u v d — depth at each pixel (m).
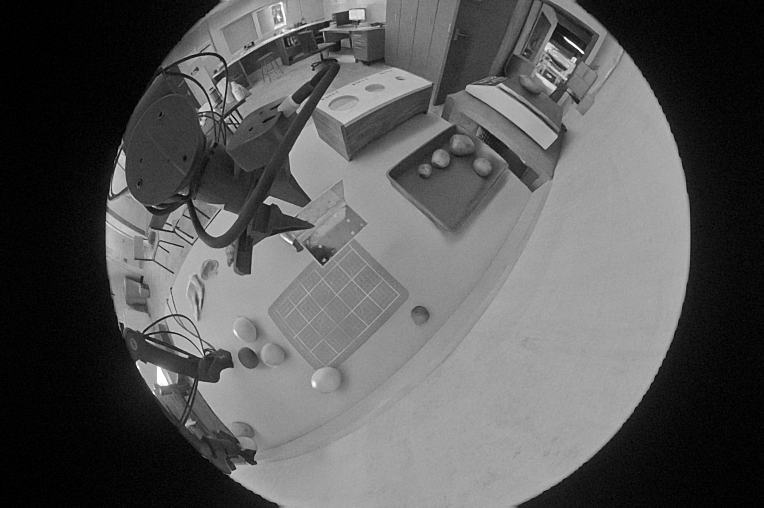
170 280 0.995
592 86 0.322
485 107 0.503
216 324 0.316
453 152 0.487
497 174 0.472
